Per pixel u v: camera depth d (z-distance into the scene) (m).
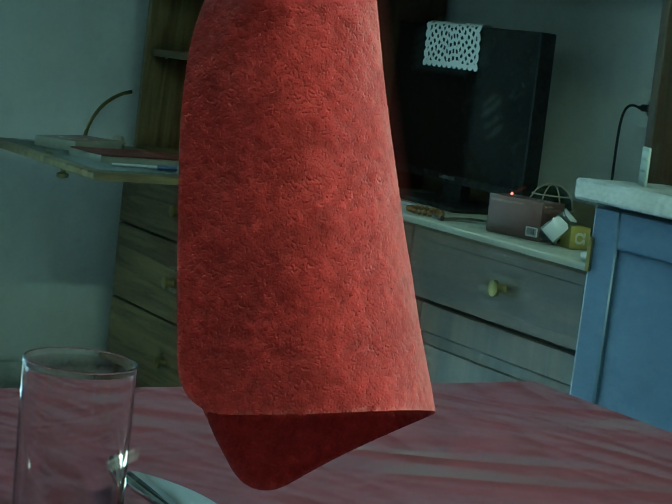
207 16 0.698
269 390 0.684
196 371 0.691
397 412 0.769
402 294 0.710
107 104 4.371
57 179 4.334
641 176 2.283
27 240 4.319
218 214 0.686
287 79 0.682
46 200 4.328
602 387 2.255
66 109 4.311
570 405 1.405
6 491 0.951
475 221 3.072
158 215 4.020
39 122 4.277
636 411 2.191
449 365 2.880
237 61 0.684
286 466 0.789
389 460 1.140
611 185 2.222
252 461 0.785
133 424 1.154
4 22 4.174
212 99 0.687
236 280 0.685
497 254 2.762
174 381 3.913
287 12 0.681
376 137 0.703
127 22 4.357
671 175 2.496
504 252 2.745
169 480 1.021
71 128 4.328
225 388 0.688
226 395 0.688
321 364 0.684
